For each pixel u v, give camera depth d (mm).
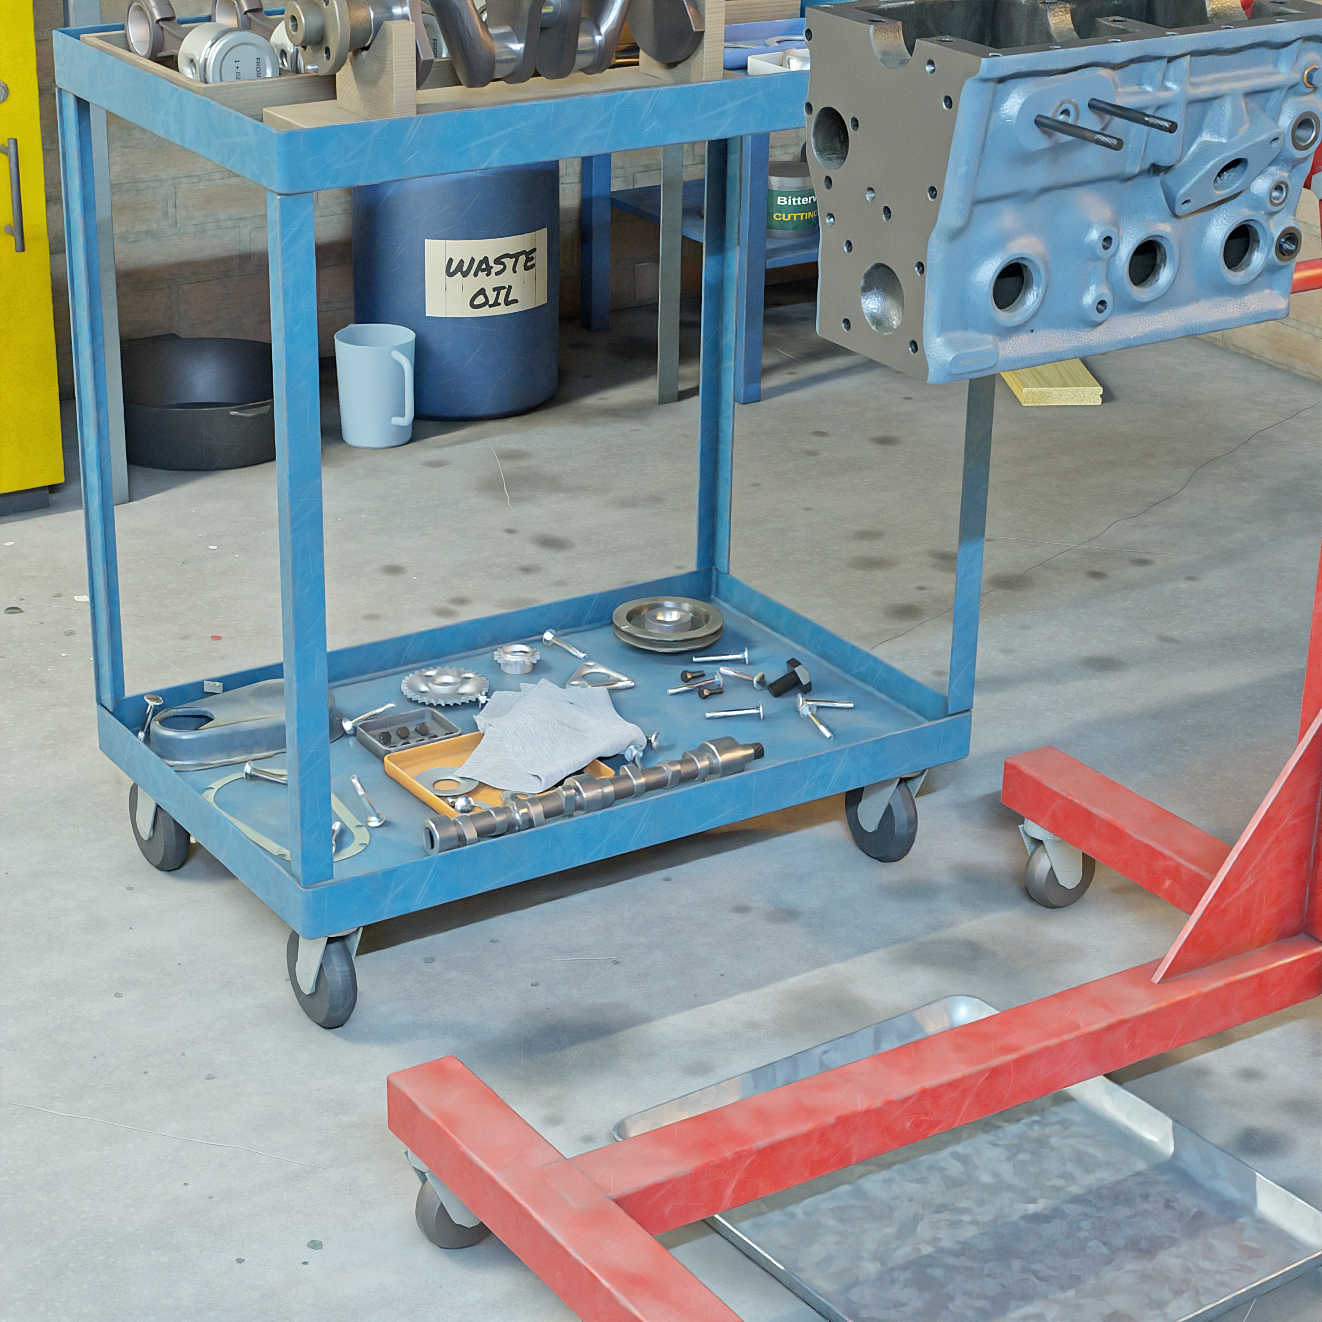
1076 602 3490
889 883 2801
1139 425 4125
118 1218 2252
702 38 2361
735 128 2357
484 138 2229
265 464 3895
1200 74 1883
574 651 2945
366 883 2417
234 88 2301
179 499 3762
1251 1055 2514
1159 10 2039
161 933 2679
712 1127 2107
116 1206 2267
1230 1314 2165
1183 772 3048
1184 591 3530
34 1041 2496
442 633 2921
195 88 2297
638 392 4221
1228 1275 2206
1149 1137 2376
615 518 3728
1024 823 2719
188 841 2760
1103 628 3415
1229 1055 2514
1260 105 1928
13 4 3424
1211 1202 2297
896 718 2822
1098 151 1864
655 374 4303
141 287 4142
